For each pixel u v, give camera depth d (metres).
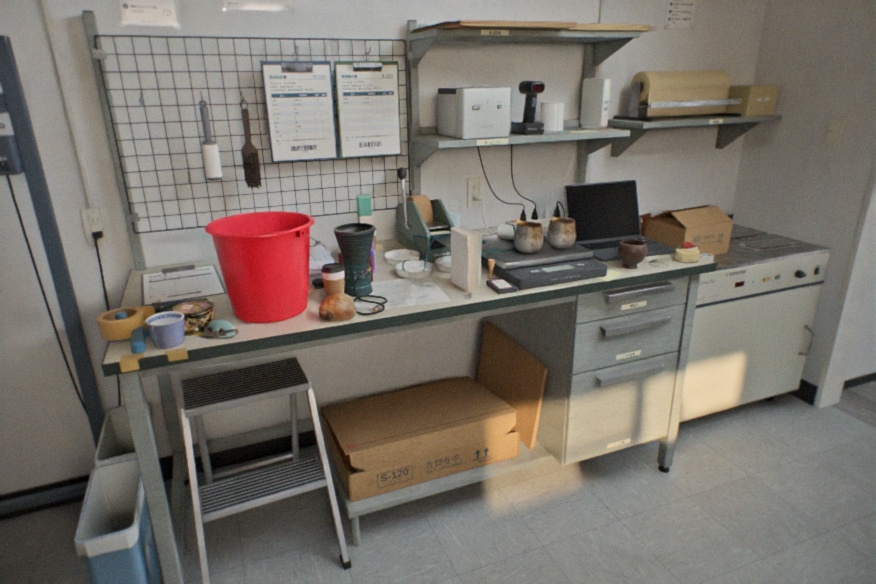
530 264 1.816
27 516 2.116
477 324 2.623
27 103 1.753
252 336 1.450
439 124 2.154
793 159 2.651
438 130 2.171
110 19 1.765
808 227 2.630
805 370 2.744
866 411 2.681
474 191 2.398
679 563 1.863
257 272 1.455
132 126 1.873
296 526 2.038
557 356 2.005
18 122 1.630
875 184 2.350
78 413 2.090
